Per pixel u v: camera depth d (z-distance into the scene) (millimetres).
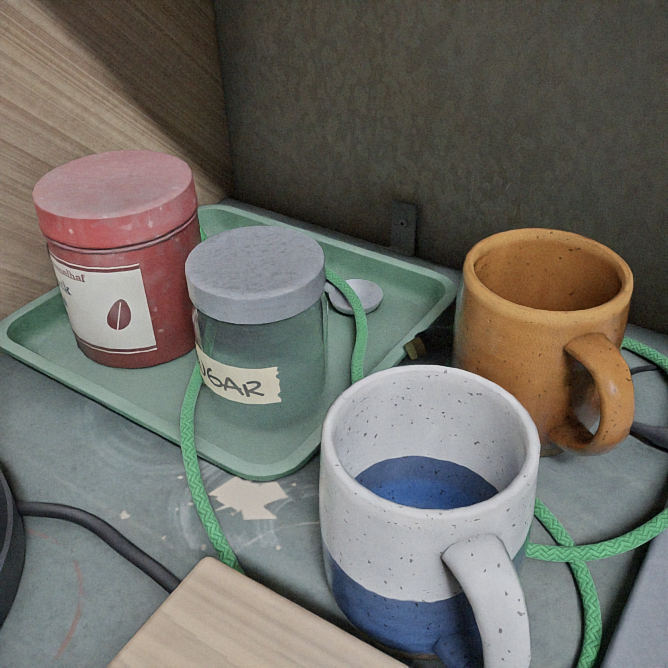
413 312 492
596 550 326
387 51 491
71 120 477
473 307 356
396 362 426
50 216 395
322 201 592
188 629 201
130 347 439
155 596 330
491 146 484
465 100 478
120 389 437
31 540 356
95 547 352
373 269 518
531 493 263
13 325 465
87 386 414
